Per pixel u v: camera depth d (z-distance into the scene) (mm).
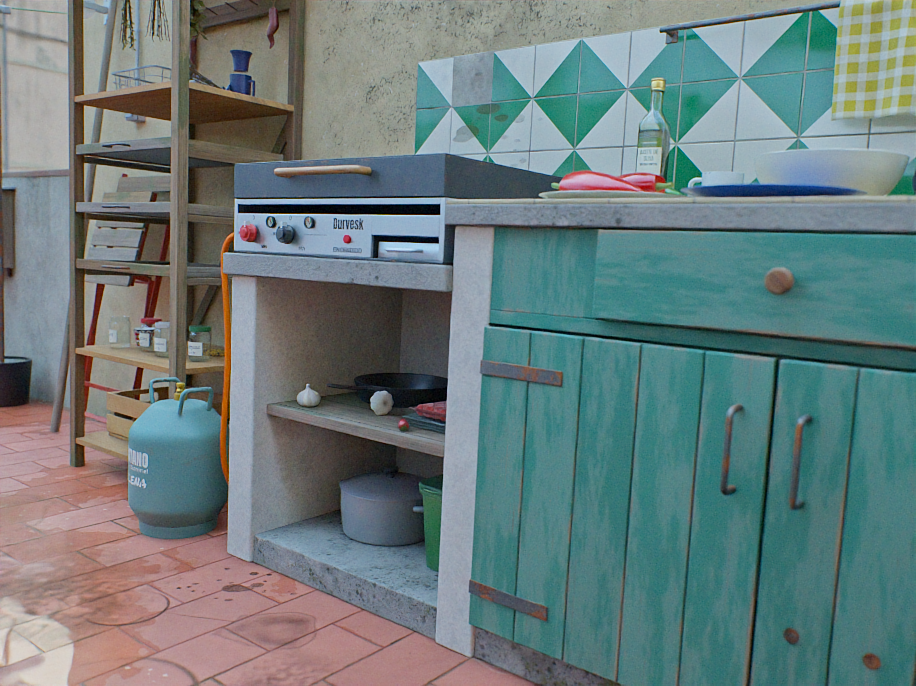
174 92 2203
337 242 1673
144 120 3092
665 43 1794
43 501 2314
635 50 1840
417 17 2236
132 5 3108
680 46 1775
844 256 1065
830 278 1077
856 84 1514
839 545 1089
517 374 1393
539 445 1377
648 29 1819
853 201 1056
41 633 1547
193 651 1504
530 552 1401
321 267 1690
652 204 1228
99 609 1657
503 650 1487
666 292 1220
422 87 2234
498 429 1429
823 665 1110
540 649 1399
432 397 1962
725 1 1712
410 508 1885
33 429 3168
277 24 2514
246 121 2719
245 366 1900
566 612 1363
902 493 1038
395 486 1923
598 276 1290
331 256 1687
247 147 2722
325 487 2106
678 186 1794
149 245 3128
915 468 1027
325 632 1603
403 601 1637
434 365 2205
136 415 2584
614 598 1304
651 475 1252
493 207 1409
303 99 2540
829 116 1596
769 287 1093
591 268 1321
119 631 1567
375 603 1688
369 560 1803
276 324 1921
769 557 1147
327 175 1675
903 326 1027
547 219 1343
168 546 2018
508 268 1423
